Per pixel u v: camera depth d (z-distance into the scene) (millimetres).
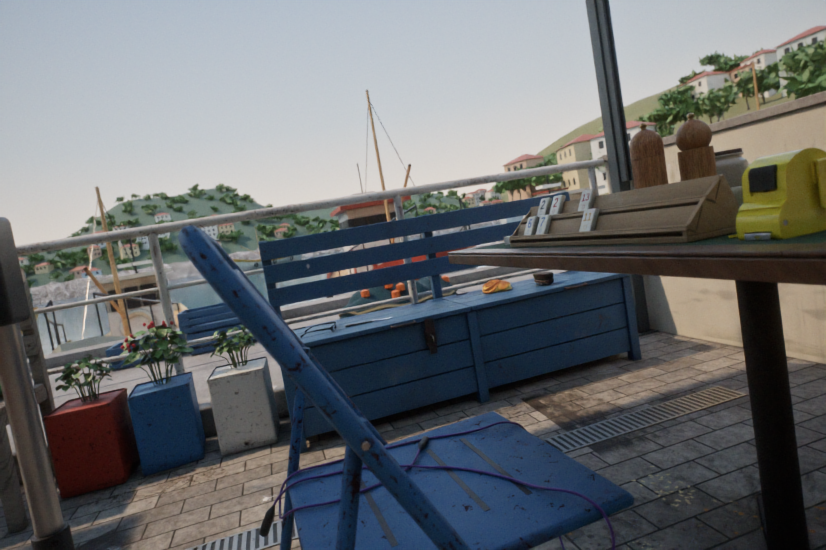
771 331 831
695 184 597
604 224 716
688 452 1495
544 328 2253
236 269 743
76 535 1625
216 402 2060
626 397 1969
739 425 1603
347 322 2262
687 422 1681
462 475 696
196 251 397
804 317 2008
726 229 572
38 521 826
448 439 818
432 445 806
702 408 1756
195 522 1577
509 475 673
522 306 2221
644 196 676
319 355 1990
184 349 2171
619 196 726
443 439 821
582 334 2305
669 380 2066
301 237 2324
